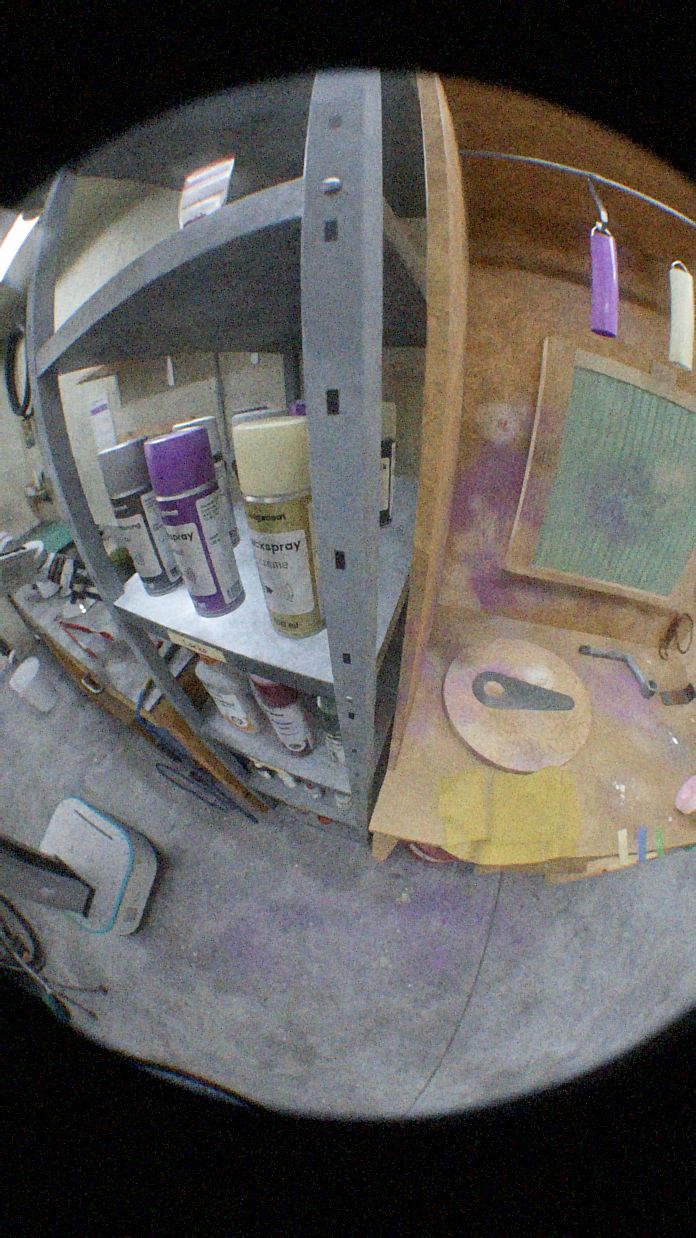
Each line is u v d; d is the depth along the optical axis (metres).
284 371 0.619
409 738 0.485
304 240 0.075
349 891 0.798
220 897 0.717
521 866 0.626
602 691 0.529
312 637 0.301
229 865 0.832
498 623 0.705
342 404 0.122
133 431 0.852
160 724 0.587
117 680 0.509
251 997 0.386
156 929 0.524
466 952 0.569
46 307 0.103
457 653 0.634
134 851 0.632
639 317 0.250
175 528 0.252
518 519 0.540
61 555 0.908
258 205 0.061
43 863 0.352
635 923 0.440
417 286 0.171
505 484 0.540
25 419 0.997
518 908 0.680
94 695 1.150
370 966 0.550
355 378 0.114
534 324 0.345
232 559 0.312
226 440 0.798
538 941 0.542
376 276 0.093
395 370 0.591
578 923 0.553
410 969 0.534
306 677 0.266
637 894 0.551
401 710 0.321
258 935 0.618
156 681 0.448
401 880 0.832
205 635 0.299
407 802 0.398
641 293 0.216
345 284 0.087
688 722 0.422
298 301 0.205
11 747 0.918
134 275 0.087
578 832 0.319
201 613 0.319
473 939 0.609
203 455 0.235
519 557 0.584
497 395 0.446
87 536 0.281
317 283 0.089
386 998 0.434
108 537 1.067
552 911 0.633
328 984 0.481
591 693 0.529
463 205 0.143
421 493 0.178
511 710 0.487
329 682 0.260
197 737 0.625
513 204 0.185
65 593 0.746
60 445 0.210
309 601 0.277
